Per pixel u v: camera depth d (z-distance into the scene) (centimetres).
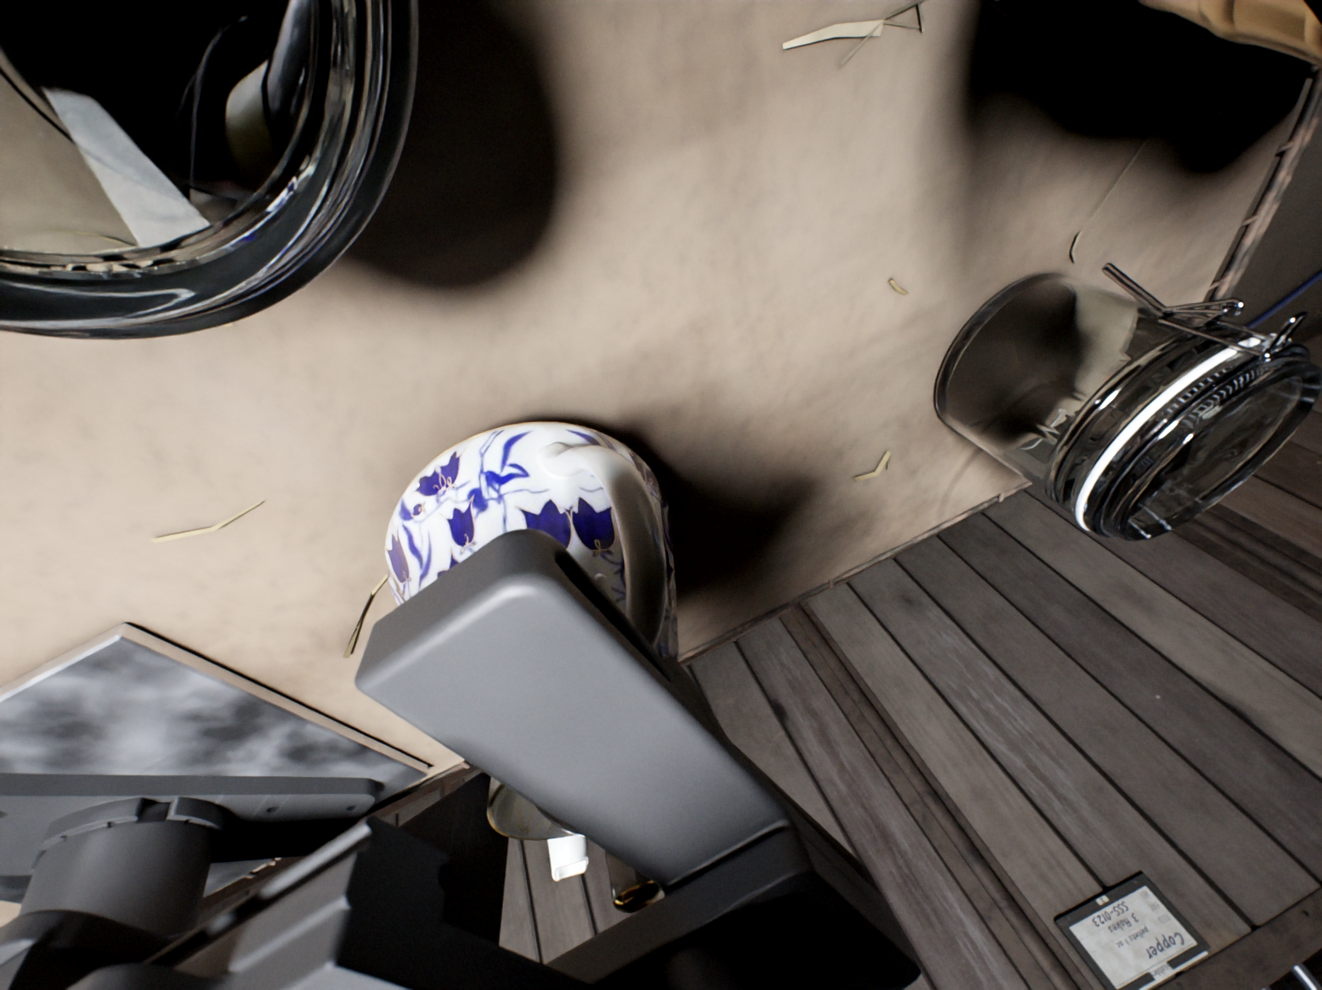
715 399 24.1
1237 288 166.6
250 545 20.7
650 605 11.3
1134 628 149.0
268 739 26.6
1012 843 126.5
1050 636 154.1
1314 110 27.8
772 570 34.2
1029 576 166.6
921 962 114.4
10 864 24.4
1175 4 8.7
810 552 34.4
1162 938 109.5
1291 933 104.8
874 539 36.1
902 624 168.6
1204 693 134.7
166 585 20.5
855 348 25.1
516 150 15.8
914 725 148.9
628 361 21.5
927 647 161.7
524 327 19.2
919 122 19.5
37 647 20.3
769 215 19.7
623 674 5.1
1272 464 167.4
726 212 19.1
